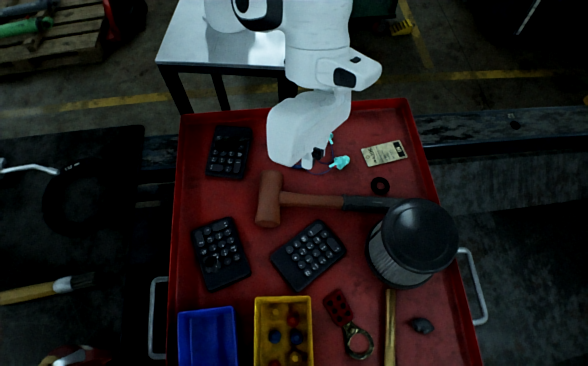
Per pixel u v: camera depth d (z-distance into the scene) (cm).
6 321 61.5
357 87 42.3
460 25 246.7
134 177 76.8
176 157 80.4
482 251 84.7
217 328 62.5
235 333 57.8
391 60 228.7
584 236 85.9
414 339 61.8
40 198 74.3
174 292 65.4
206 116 82.8
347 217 73.1
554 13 205.8
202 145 81.7
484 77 222.2
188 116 82.2
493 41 239.2
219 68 95.7
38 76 225.7
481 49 234.9
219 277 65.7
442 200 88.7
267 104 211.5
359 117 85.4
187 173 78.2
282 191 72.2
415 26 245.1
